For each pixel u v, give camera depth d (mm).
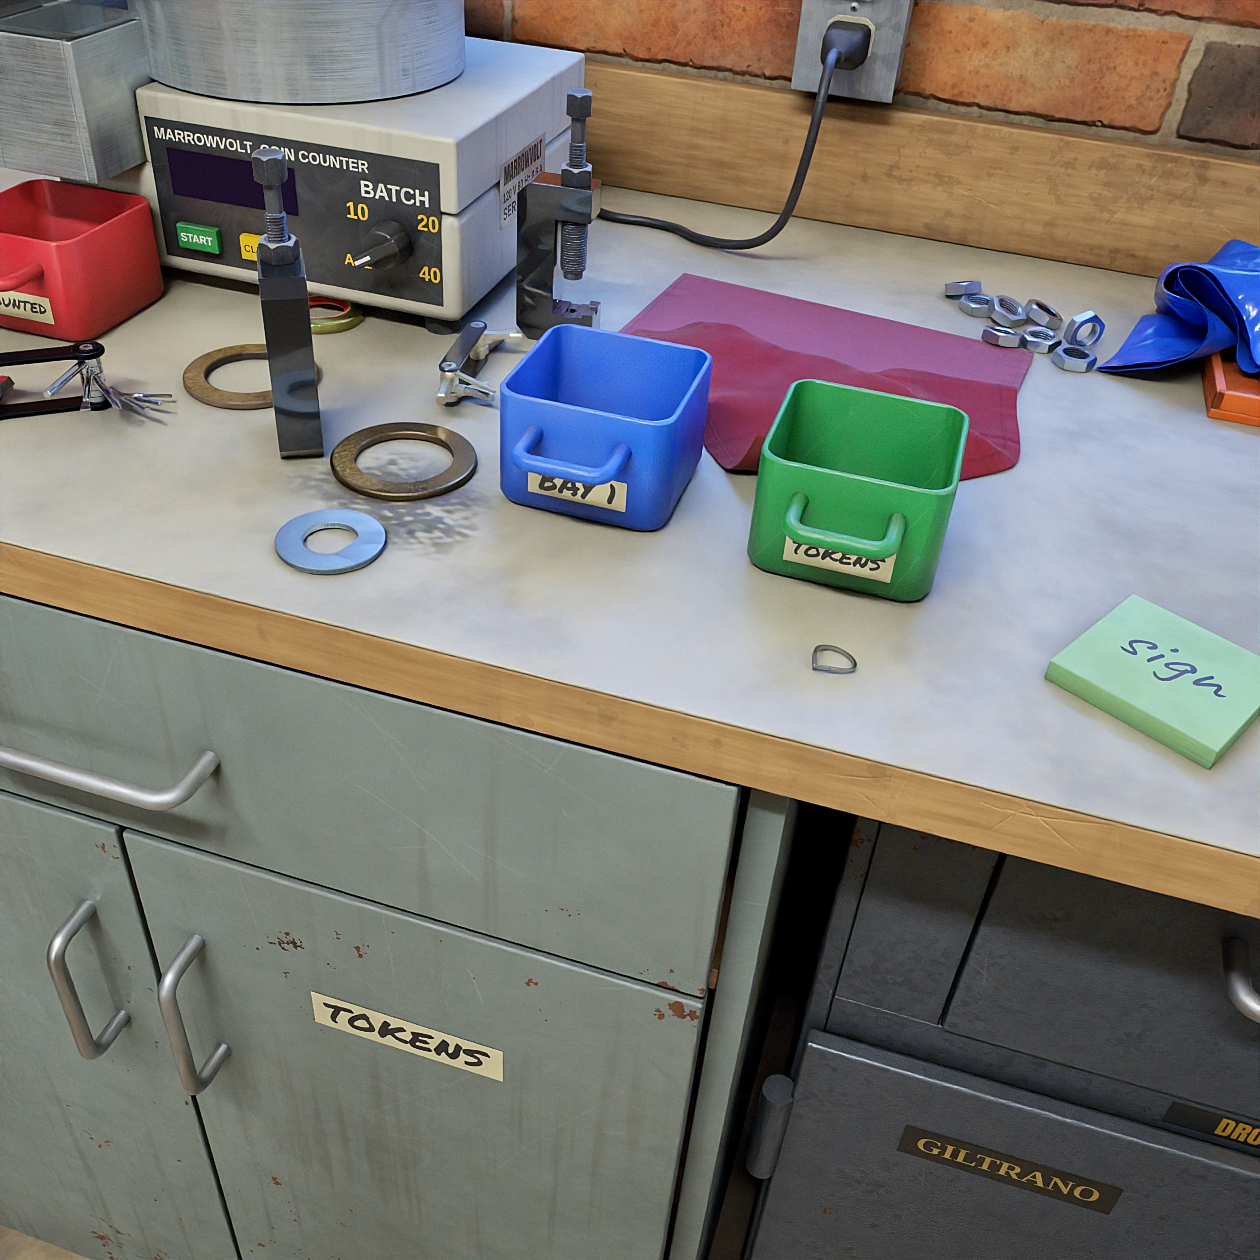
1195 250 904
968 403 724
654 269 874
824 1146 795
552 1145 743
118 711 622
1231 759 504
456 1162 791
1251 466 702
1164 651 542
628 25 951
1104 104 886
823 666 528
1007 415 718
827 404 618
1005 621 569
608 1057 671
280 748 601
